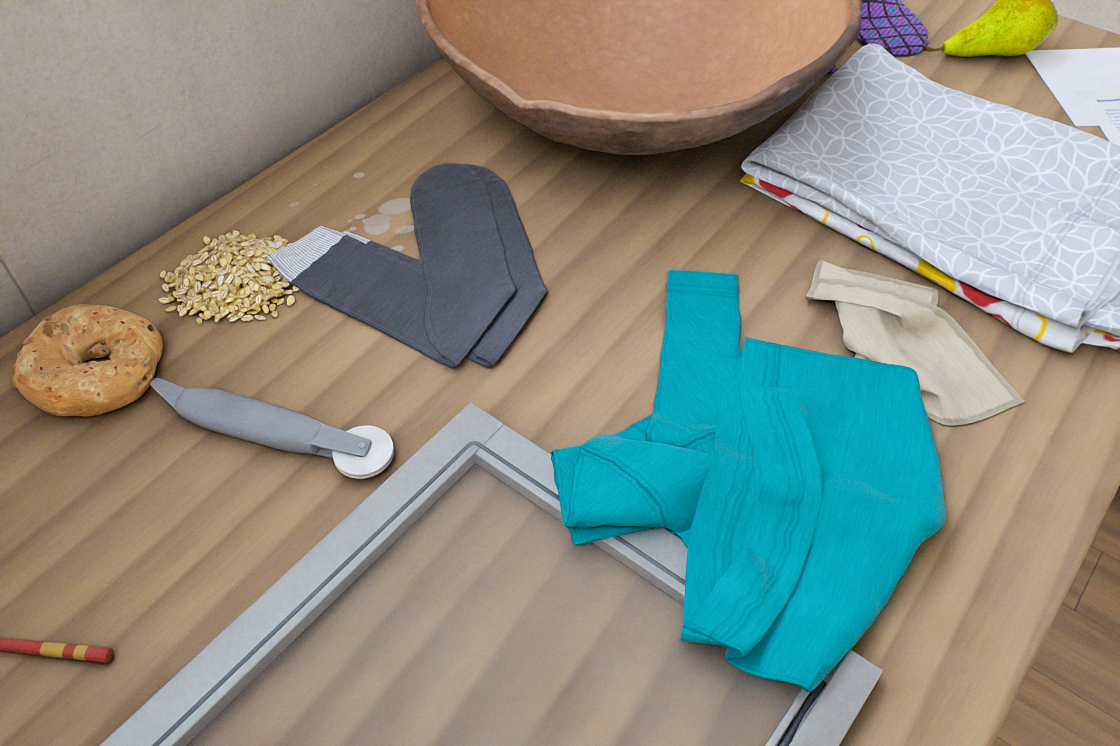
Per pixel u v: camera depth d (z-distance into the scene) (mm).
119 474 600
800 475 565
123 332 645
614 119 662
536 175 792
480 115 847
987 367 655
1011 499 589
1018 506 585
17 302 688
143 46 671
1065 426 625
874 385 633
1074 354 665
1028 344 671
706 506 566
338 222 754
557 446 614
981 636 531
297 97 807
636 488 556
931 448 599
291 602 531
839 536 552
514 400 639
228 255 697
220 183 785
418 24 881
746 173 785
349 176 791
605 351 667
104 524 577
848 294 679
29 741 493
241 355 664
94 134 673
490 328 674
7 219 652
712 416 623
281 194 776
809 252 732
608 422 627
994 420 628
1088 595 1282
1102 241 695
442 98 863
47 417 629
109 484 595
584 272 718
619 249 734
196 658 510
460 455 595
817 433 609
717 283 707
